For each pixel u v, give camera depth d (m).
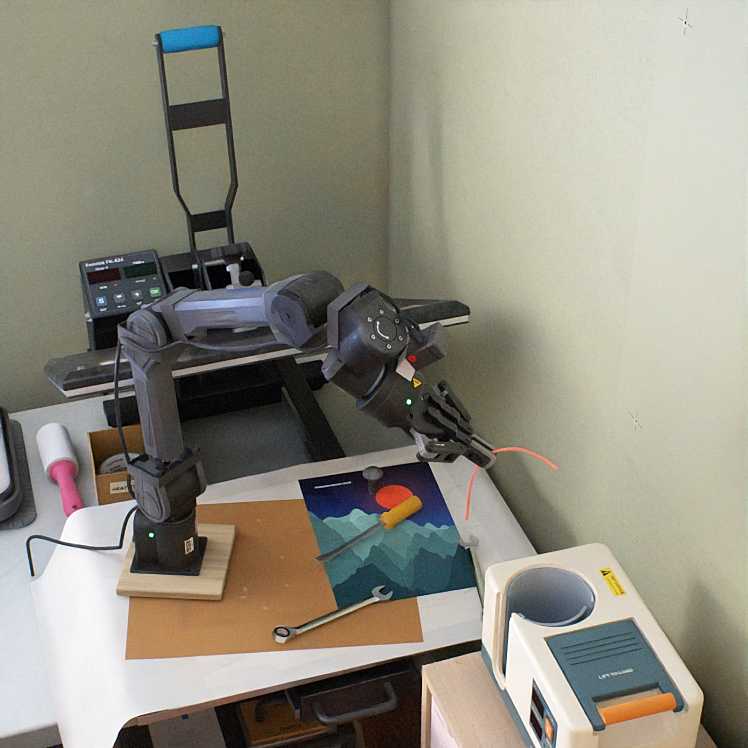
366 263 2.824
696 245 1.677
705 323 1.690
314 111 2.611
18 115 2.436
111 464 2.476
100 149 2.517
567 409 2.127
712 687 1.846
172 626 2.030
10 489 2.382
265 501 2.250
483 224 2.313
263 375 2.608
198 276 2.409
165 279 2.460
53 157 2.497
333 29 2.538
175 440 2.000
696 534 1.810
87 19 2.387
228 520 2.214
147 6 2.408
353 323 1.611
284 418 2.635
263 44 2.511
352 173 2.706
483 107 2.221
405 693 2.034
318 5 2.505
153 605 2.064
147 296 2.438
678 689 1.648
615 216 1.861
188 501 2.056
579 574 1.804
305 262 2.777
